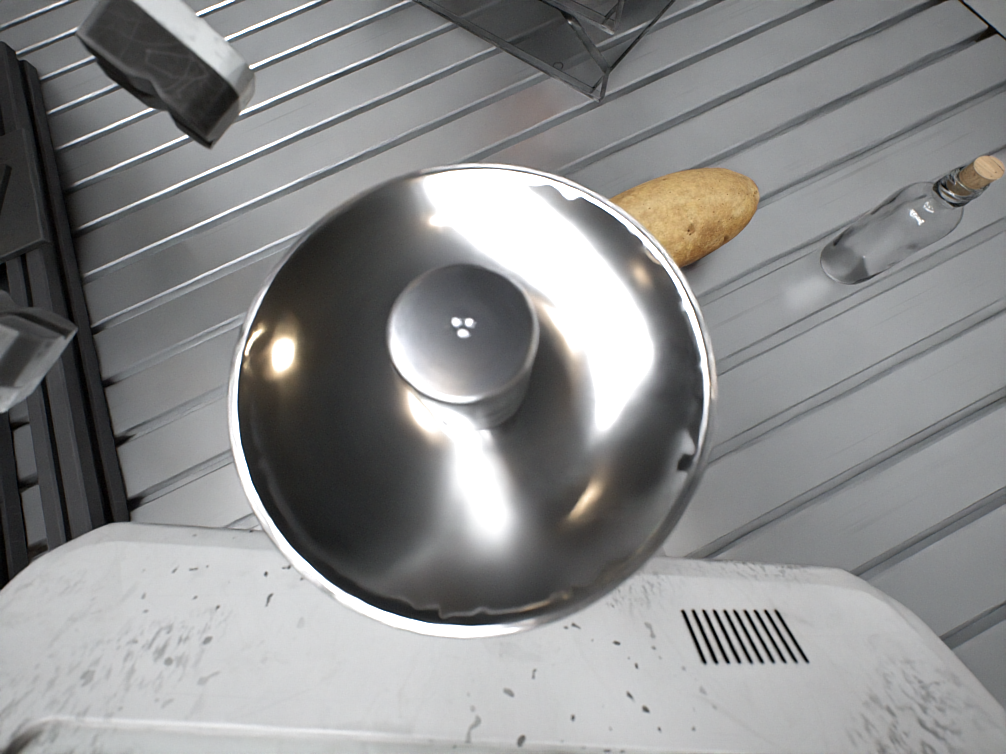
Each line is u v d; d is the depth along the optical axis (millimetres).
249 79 71
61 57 425
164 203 367
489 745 67
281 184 364
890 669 80
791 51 366
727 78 363
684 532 269
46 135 390
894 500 266
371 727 66
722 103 371
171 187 372
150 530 95
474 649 78
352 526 53
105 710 66
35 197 332
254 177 368
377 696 70
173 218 362
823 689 76
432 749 66
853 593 93
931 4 380
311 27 413
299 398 59
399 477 59
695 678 76
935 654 81
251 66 405
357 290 65
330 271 63
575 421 61
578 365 63
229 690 69
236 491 295
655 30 393
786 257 328
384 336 65
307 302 62
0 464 301
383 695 70
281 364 59
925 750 69
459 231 67
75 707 66
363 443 60
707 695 74
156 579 84
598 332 63
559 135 358
